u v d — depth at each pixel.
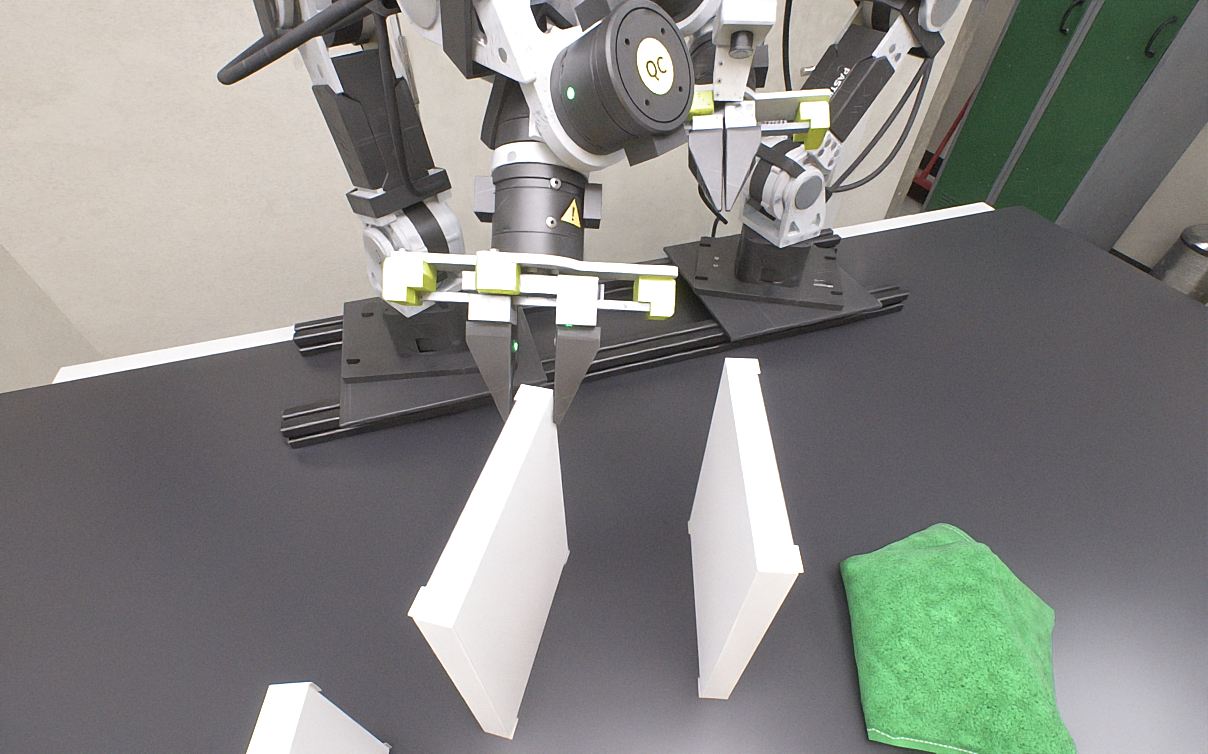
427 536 0.472
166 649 0.405
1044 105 2.001
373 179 0.441
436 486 0.509
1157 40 1.664
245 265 1.030
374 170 0.439
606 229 1.236
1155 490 0.508
